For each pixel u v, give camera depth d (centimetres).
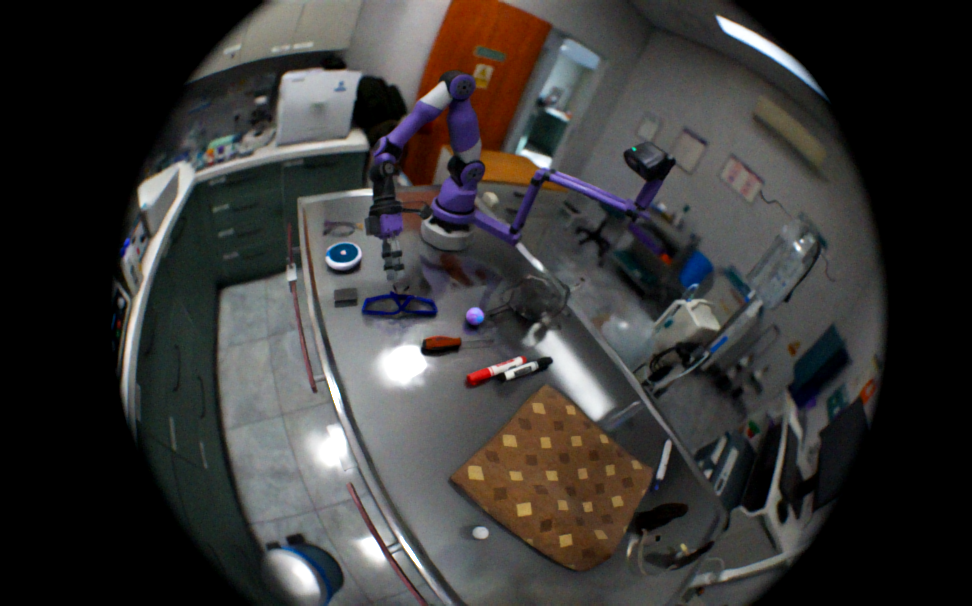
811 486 43.6
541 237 228.5
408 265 69.3
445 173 194.9
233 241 118.7
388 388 47.7
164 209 48.6
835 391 83.2
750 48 87.2
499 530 37.0
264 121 104.7
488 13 128.4
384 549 30.6
